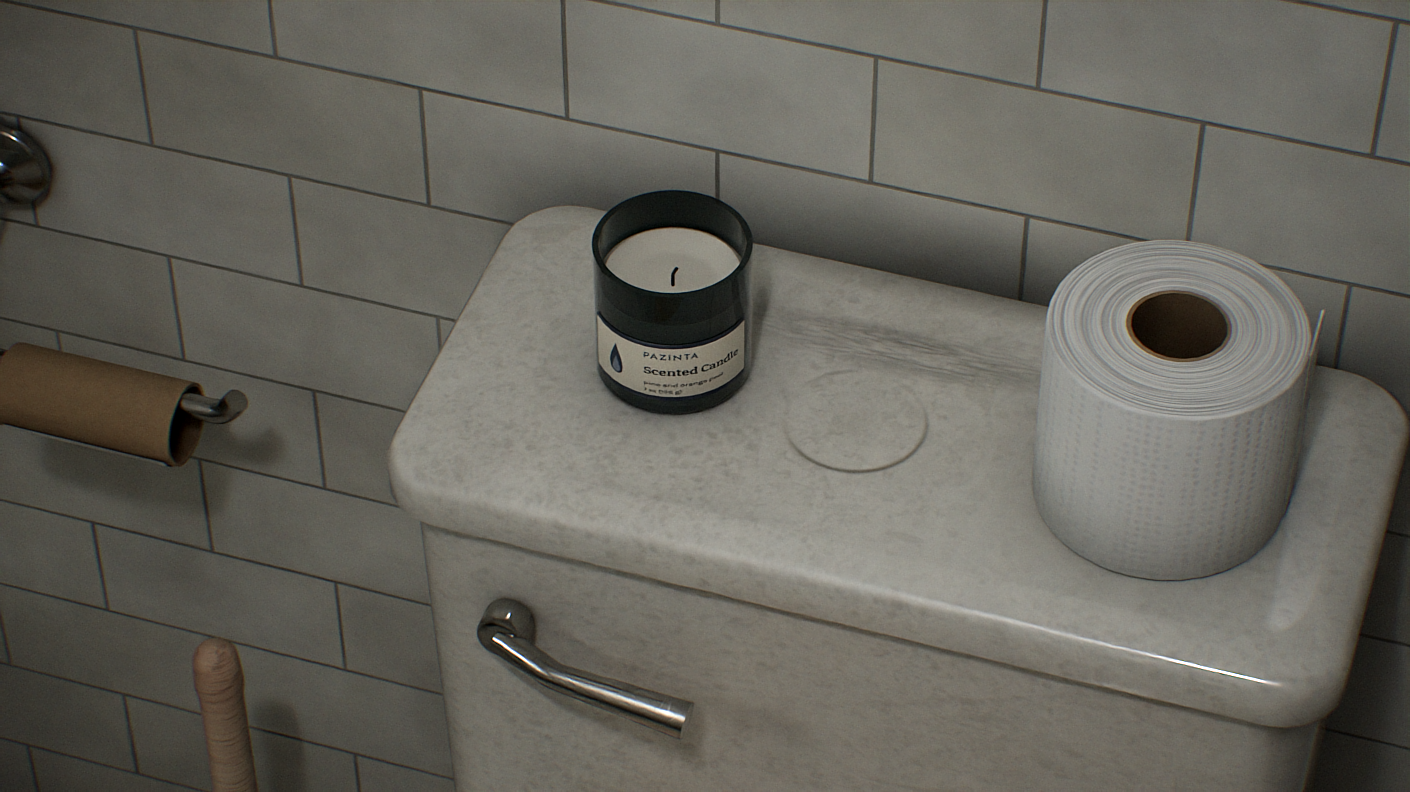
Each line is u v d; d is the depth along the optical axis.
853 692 1.554
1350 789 1.806
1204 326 1.479
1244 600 1.481
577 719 1.634
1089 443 1.451
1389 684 1.743
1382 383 1.607
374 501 1.897
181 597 2.012
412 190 1.723
